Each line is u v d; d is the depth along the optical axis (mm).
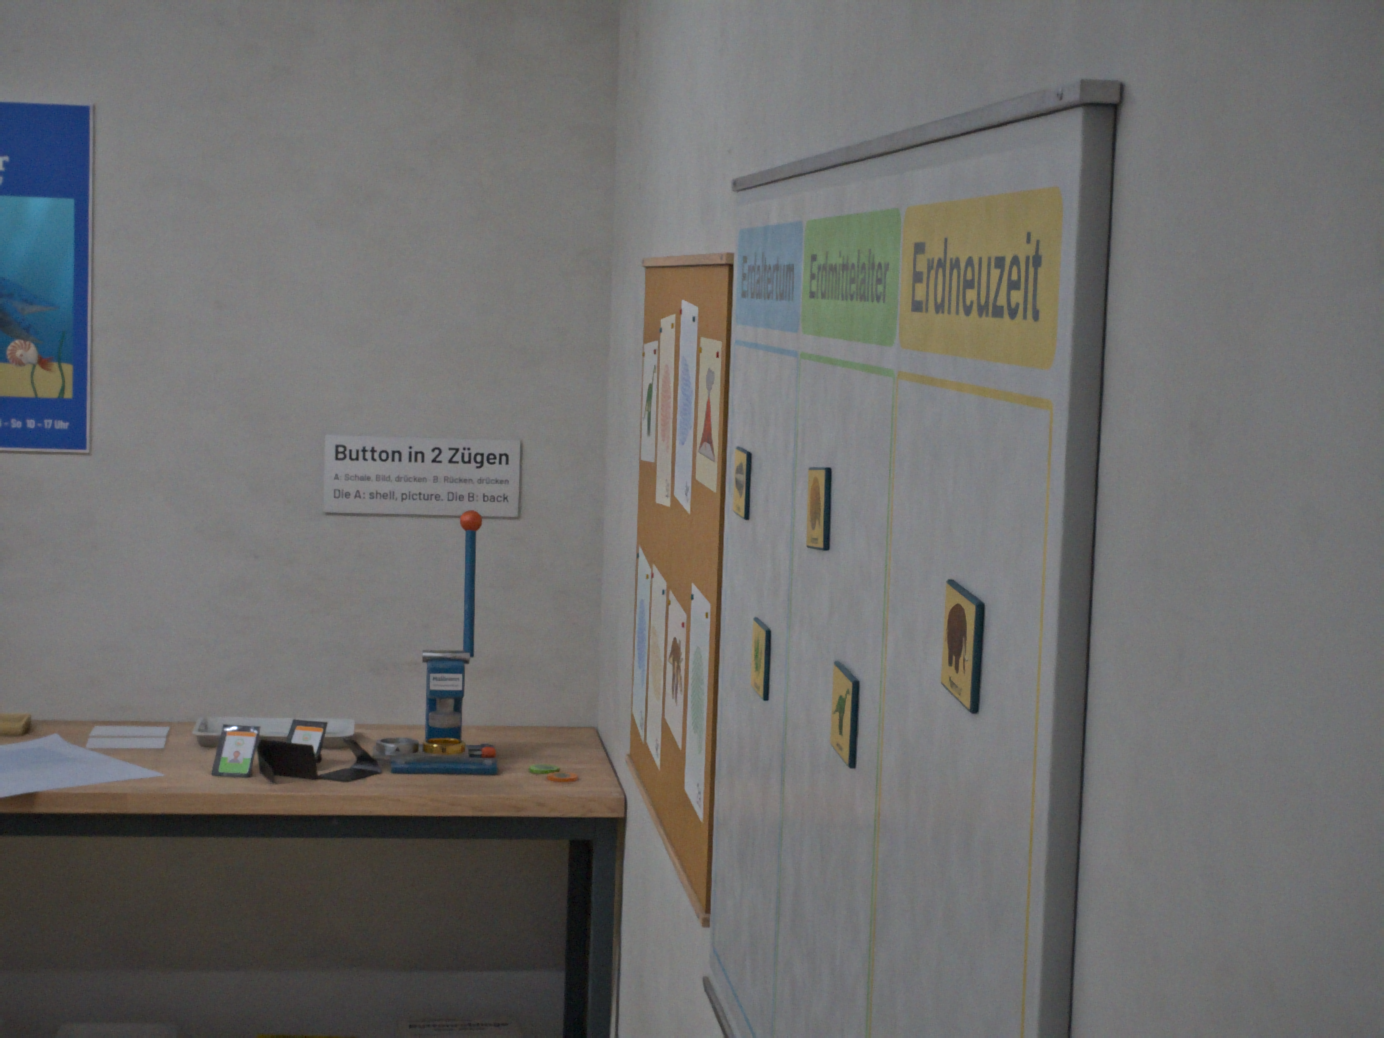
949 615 1815
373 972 5209
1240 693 1275
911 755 1967
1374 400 1110
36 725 5012
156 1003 5162
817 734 2401
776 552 2685
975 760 1752
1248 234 1280
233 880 5156
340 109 5029
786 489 2627
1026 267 1642
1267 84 1257
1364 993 1106
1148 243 1450
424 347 5096
